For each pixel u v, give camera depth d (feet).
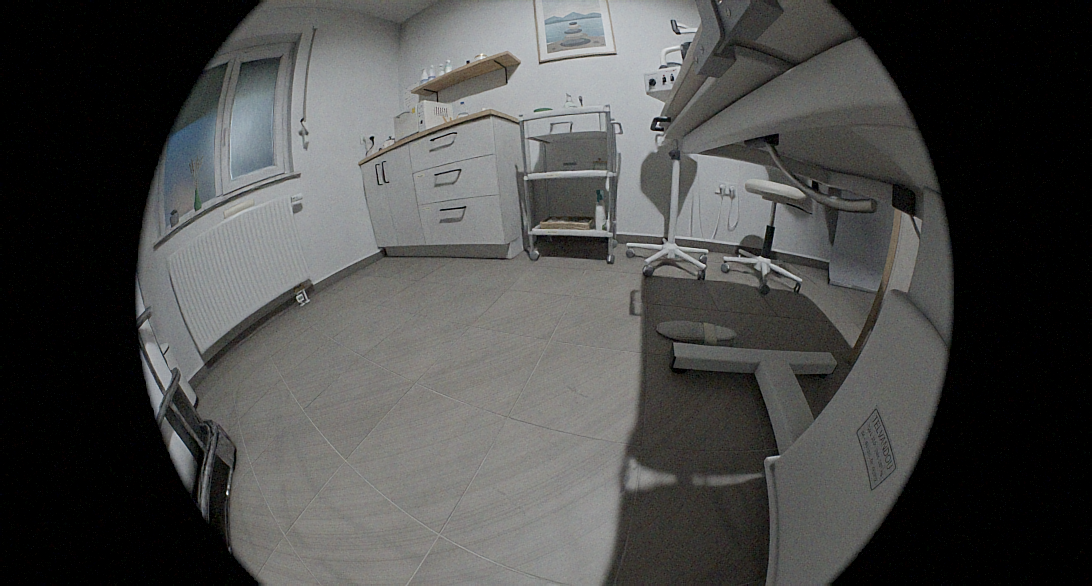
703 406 1.525
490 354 2.331
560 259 4.630
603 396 1.781
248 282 2.331
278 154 2.691
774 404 1.153
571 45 3.484
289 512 0.560
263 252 2.614
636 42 3.067
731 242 4.424
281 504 0.573
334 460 1.136
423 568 0.625
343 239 4.845
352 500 0.900
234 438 0.771
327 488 0.906
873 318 0.931
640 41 3.025
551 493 1.131
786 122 0.379
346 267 5.020
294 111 2.459
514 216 4.732
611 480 1.167
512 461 1.339
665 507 0.936
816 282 3.012
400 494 1.044
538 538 0.876
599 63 3.588
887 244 1.626
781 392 1.170
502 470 1.280
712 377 1.760
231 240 1.832
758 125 0.532
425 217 4.833
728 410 1.429
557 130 3.396
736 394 1.537
